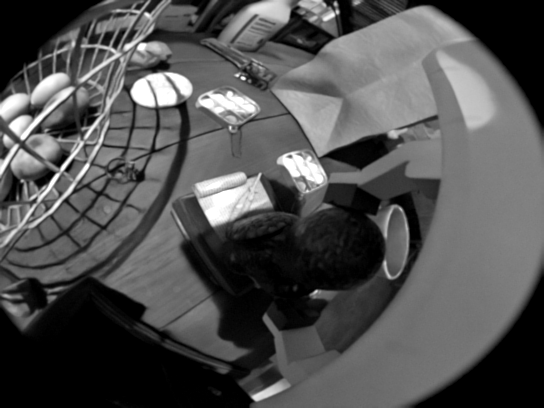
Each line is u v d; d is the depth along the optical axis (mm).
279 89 226
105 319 69
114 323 72
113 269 102
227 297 148
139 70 127
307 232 52
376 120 164
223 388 68
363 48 106
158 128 142
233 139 185
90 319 61
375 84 143
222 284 116
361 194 55
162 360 71
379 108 153
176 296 124
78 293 56
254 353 142
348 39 104
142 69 130
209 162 166
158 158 140
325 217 52
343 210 54
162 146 143
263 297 168
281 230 65
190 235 108
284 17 135
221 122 174
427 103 106
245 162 188
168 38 147
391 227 211
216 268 94
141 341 77
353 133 198
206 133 172
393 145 383
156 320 106
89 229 97
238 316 148
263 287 82
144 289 111
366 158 368
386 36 72
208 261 99
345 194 57
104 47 52
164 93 138
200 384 61
